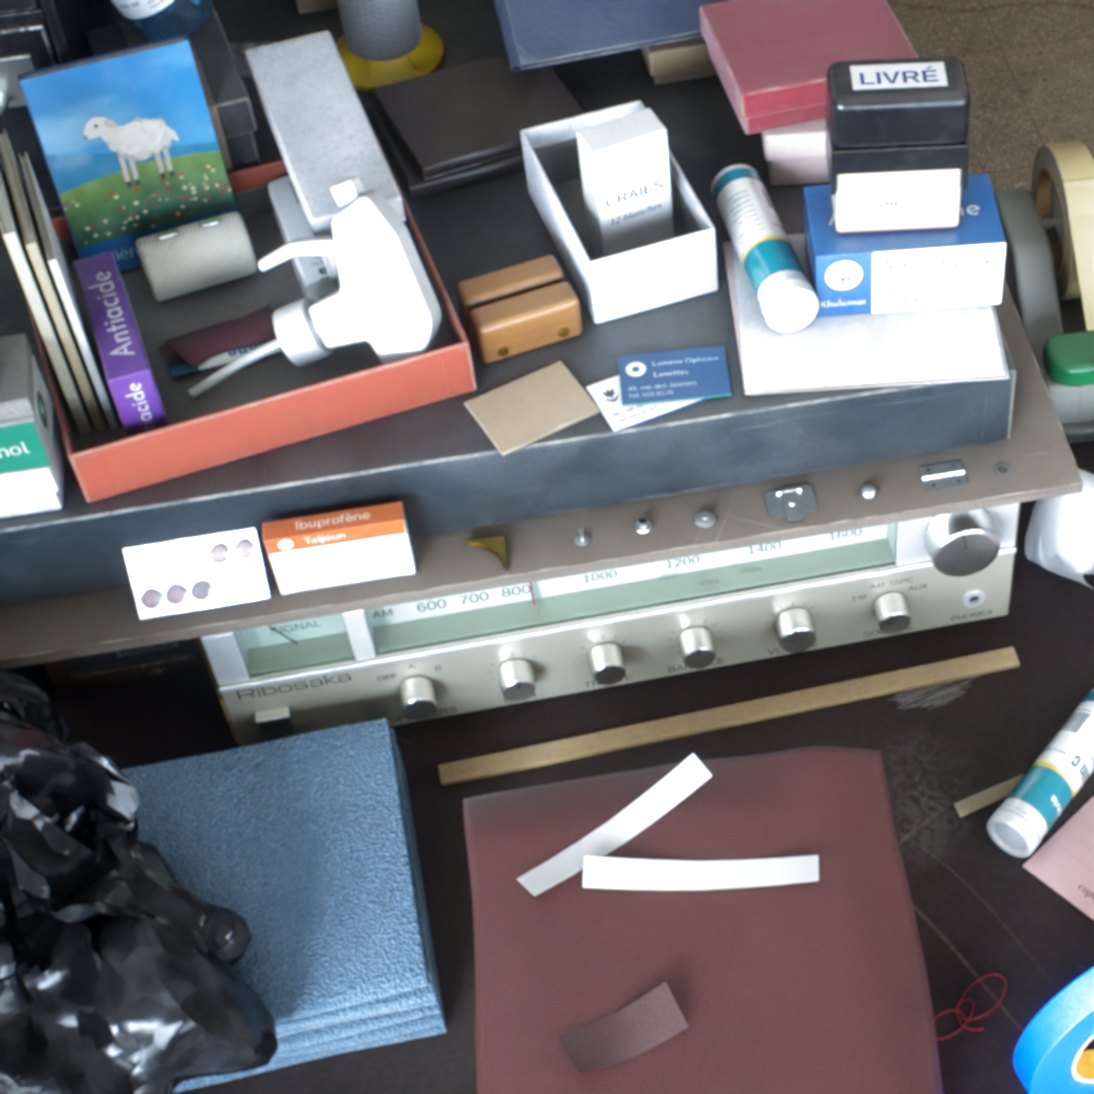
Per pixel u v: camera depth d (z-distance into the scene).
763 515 1.206
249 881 1.150
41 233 1.060
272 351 1.157
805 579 1.263
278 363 1.177
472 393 1.171
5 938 1.034
